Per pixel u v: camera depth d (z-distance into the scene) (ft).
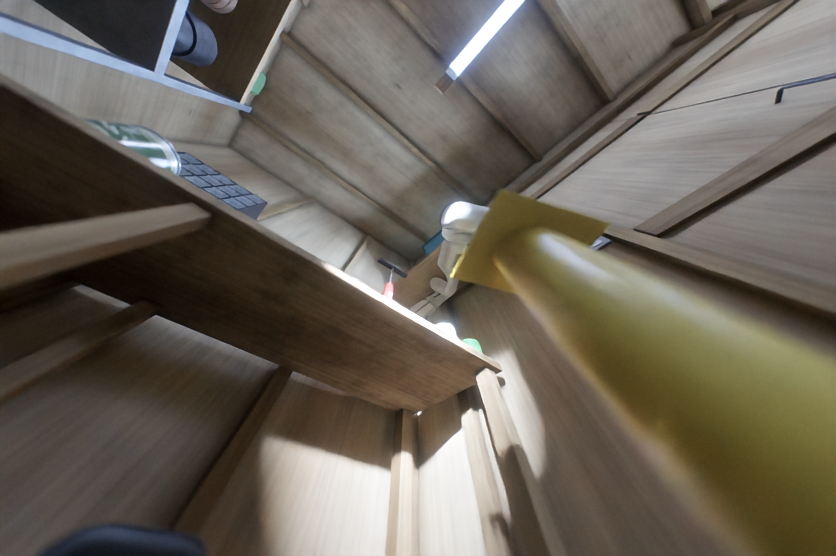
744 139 2.487
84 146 1.396
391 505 2.104
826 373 0.405
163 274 1.882
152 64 2.222
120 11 2.037
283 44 5.008
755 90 2.817
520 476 1.574
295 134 5.951
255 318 2.122
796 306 1.453
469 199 6.754
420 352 2.325
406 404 2.838
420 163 6.396
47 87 2.819
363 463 2.397
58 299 1.901
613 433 1.661
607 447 1.635
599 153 4.378
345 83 5.398
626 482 1.468
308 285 1.912
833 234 1.565
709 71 3.699
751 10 3.928
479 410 2.530
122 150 1.428
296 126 5.854
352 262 5.259
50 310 1.826
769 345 0.468
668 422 0.470
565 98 5.640
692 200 2.374
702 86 3.572
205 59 2.648
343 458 2.318
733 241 1.938
